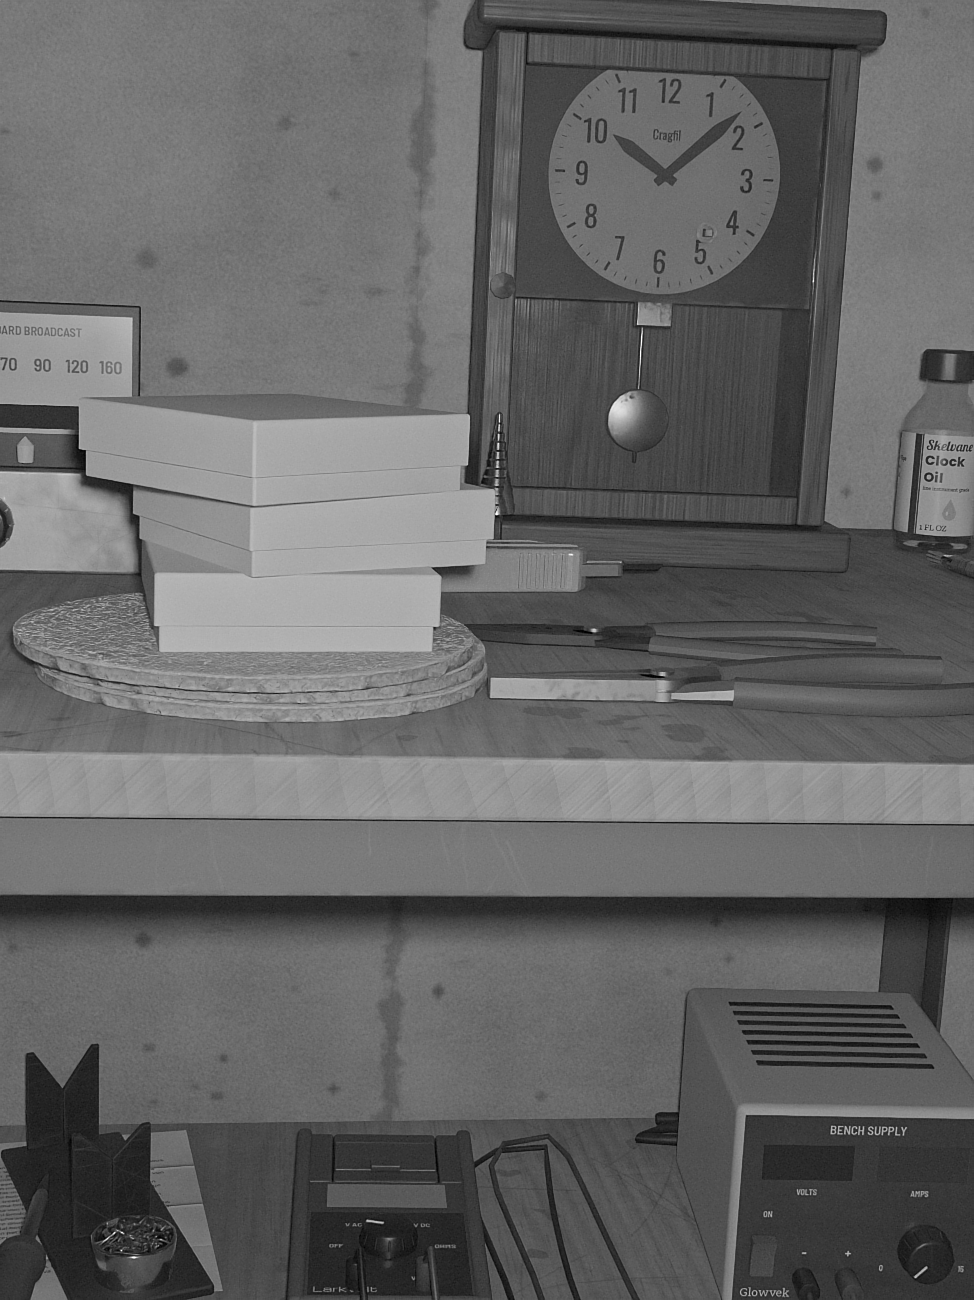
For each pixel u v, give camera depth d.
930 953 1.132
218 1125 1.100
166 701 0.562
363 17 1.008
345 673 0.558
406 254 1.035
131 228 1.015
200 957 1.101
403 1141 1.016
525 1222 1.003
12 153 1.000
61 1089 1.048
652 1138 1.097
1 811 0.518
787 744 0.564
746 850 0.558
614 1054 1.144
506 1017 1.131
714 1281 0.952
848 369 1.078
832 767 0.545
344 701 0.568
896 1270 0.915
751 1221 0.906
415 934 1.114
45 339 0.791
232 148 1.013
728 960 1.141
